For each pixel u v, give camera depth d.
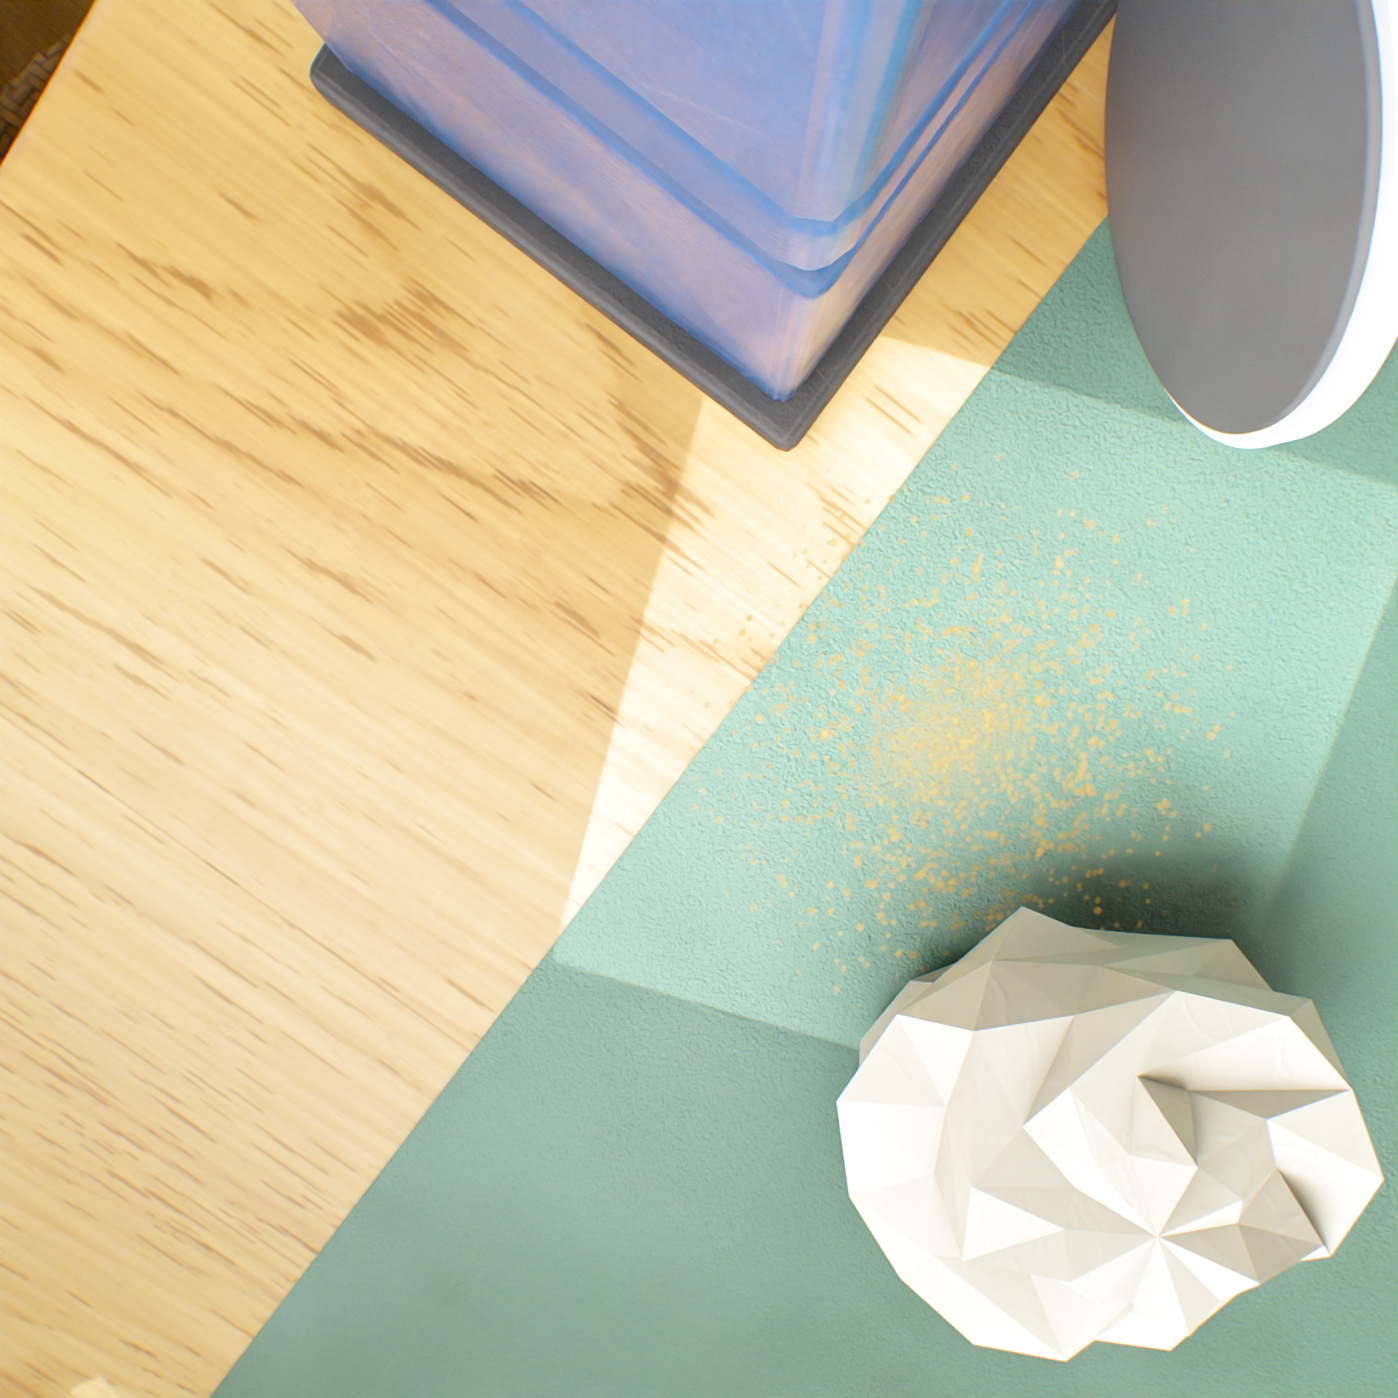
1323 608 0.147
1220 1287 0.117
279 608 0.154
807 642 0.151
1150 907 0.155
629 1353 0.170
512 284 0.146
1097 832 0.154
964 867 0.155
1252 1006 0.123
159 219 0.146
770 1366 0.169
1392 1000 0.155
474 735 0.156
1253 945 0.155
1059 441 0.145
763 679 0.152
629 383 0.147
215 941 0.162
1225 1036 0.122
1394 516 0.145
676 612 0.152
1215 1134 0.120
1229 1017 0.122
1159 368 0.133
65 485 0.153
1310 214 0.094
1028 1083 0.125
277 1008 0.164
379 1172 0.167
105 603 0.155
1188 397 0.127
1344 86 0.086
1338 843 0.152
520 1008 0.162
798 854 0.156
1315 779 0.151
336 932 0.161
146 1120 0.168
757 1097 0.162
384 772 0.157
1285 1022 0.122
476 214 0.139
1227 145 0.105
